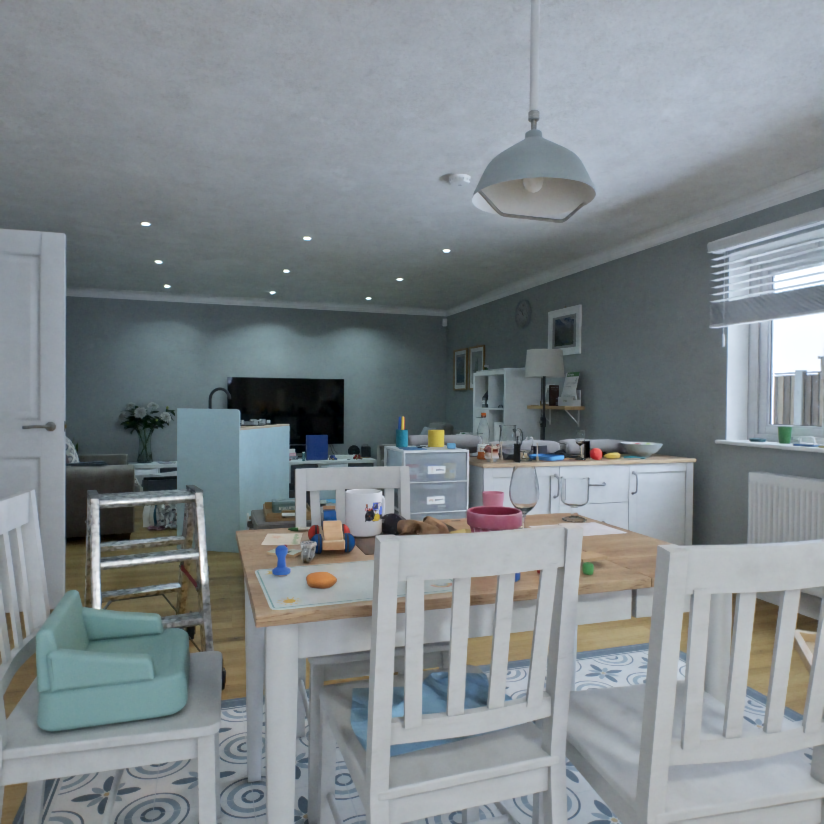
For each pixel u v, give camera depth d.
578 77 2.389
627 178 3.463
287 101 2.603
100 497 2.517
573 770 1.960
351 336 8.138
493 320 7.163
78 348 7.148
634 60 2.267
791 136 2.900
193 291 7.249
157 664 1.440
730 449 3.927
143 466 7.003
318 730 1.708
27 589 1.547
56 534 3.378
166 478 6.573
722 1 1.930
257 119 2.773
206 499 4.740
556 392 5.729
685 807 1.084
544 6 1.962
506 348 6.851
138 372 7.349
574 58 2.257
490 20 2.036
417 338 8.421
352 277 6.335
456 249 5.123
